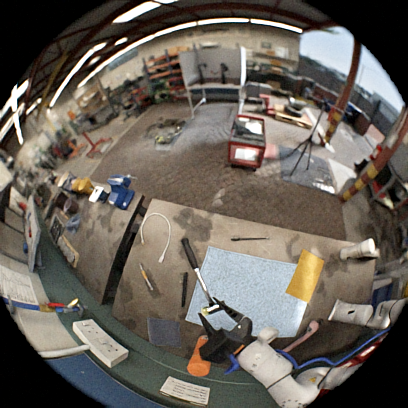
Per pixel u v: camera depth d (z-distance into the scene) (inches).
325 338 8.37
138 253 21.61
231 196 65.06
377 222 39.32
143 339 13.62
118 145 108.13
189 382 6.23
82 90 143.62
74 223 25.49
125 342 10.67
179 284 18.56
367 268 11.66
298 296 14.59
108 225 25.18
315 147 76.66
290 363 3.16
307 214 54.92
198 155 81.76
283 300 14.92
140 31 64.83
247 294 16.51
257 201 62.21
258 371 3.53
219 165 75.56
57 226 26.82
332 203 54.74
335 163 67.59
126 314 16.04
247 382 6.21
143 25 41.56
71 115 150.73
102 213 27.01
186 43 104.22
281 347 10.61
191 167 77.64
